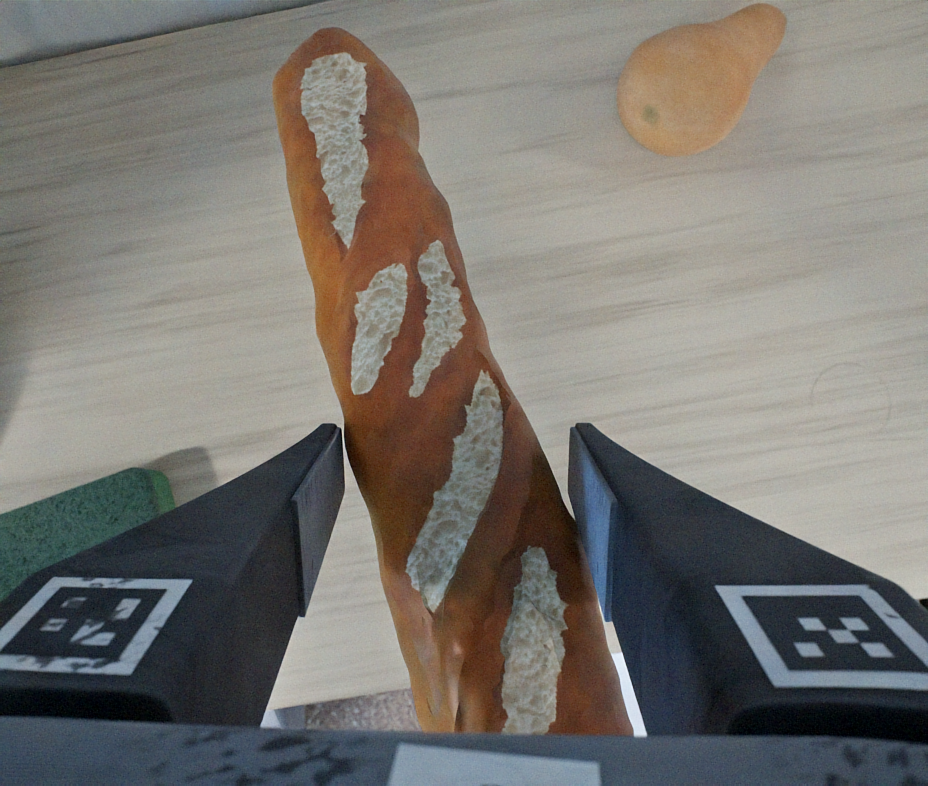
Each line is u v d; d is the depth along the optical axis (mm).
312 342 418
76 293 431
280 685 389
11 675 72
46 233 438
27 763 57
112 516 376
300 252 428
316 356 417
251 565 98
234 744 59
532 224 423
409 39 446
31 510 379
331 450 149
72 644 77
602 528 122
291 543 119
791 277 409
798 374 401
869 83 426
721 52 364
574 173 426
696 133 377
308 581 127
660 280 413
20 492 413
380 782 55
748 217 416
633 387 404
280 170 437
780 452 394
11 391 423
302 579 123
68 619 81
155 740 59
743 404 400
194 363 420
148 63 453
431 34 446
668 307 410
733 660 73
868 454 391
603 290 414
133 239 435
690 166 423
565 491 397
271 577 107
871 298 405
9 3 425
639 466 129
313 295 423
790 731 67
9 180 446
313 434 153
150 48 455
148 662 74
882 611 79
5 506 413
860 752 56
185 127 445
